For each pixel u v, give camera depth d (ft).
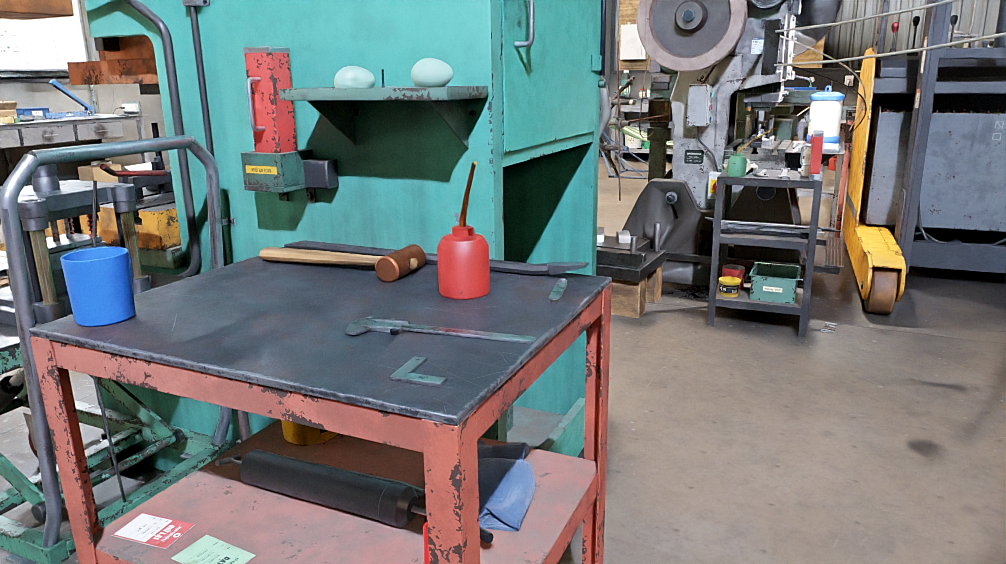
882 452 6.995
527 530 3.390
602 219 18.470
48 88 21.951
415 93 4.048
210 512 3.559
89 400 8.376
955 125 12.045
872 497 6.256
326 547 3.284
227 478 3.863
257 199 5.456
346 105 4.808
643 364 9.220
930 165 12.338
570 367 7.150
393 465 3.976
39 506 4.848
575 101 5.837
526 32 4.792
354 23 4.710
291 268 3.936
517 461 3.690
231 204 5.581
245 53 4.799
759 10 10.878
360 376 2.500
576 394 7.201
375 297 3.396
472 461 2.328
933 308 11.220
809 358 9.332
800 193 15.386
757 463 6.840
